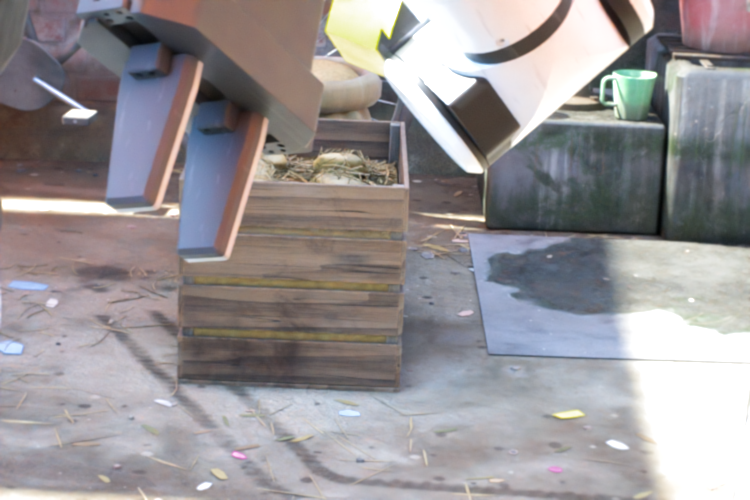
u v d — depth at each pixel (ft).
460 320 13.525
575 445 11.301
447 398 11.995
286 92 2.392
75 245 14.964
